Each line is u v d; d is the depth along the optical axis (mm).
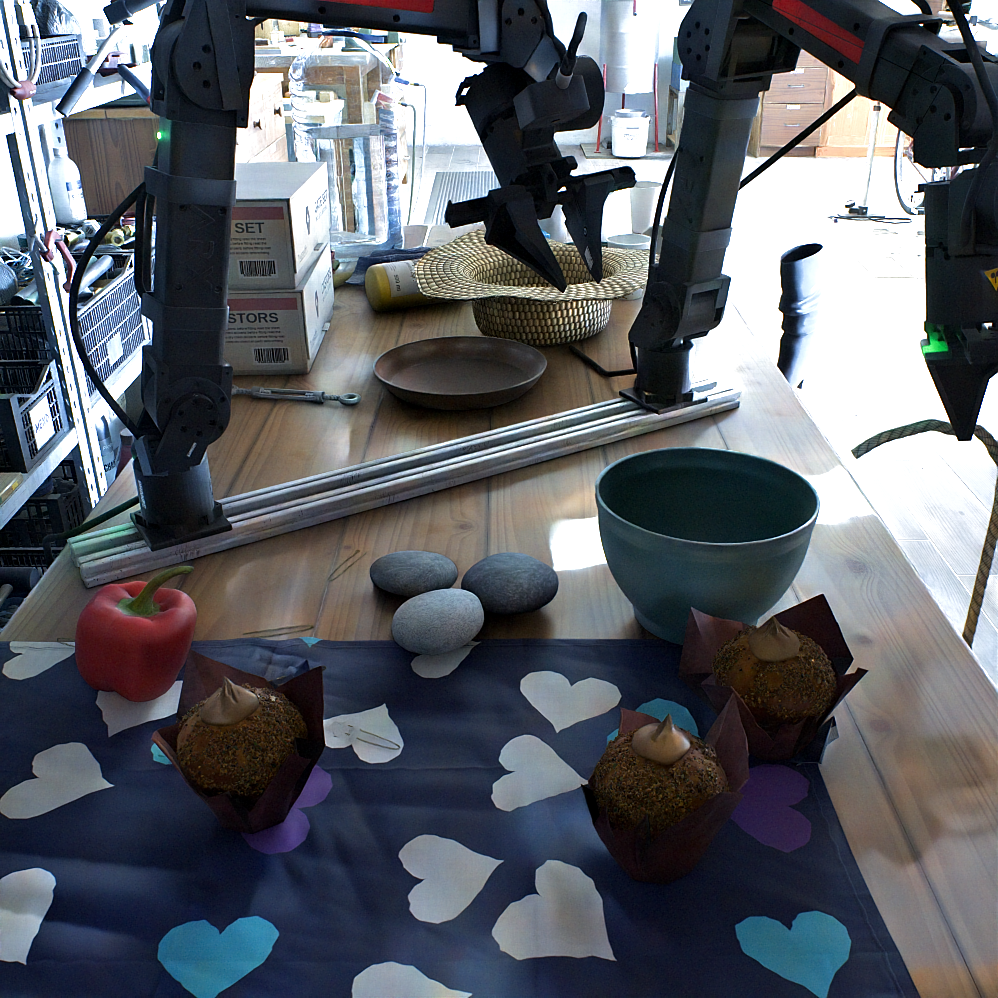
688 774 541
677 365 1101
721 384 1244
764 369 1289
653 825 531
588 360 1306
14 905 556
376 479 976
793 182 6520
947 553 2390
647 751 546
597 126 7911
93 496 2213
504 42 826
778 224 5455
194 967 520
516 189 830
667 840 526
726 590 703
